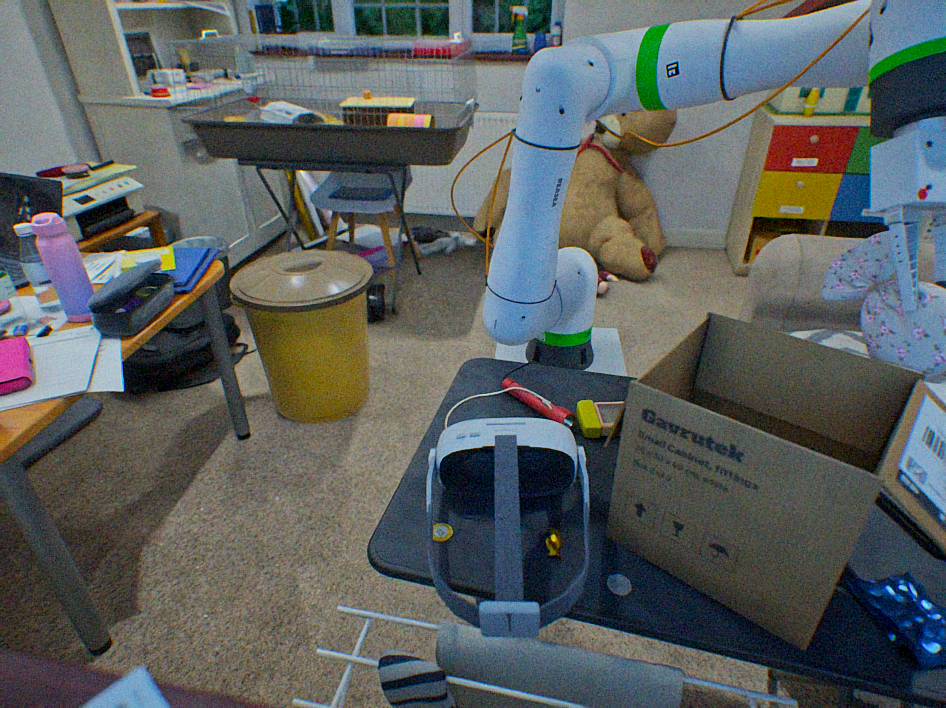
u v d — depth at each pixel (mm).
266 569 1591
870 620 644
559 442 749
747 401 748
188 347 2329
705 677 1338
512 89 3368
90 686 316
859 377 663
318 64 3528
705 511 622
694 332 723
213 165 2999
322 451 1998
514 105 3408
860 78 785
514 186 968
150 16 3039
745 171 3224
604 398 992
